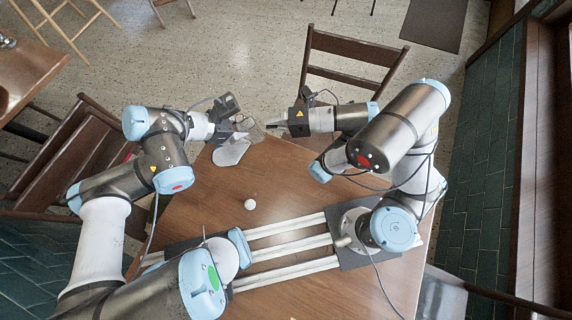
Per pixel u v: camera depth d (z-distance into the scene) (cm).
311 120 50.0
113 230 29.4
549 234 81.9
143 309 20.0
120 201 32.5
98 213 30.1
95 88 180.9
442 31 194.8
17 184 63.7
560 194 86.8
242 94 175.3
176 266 22.3
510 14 169.4
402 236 42.5
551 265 78.2
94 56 193.9
